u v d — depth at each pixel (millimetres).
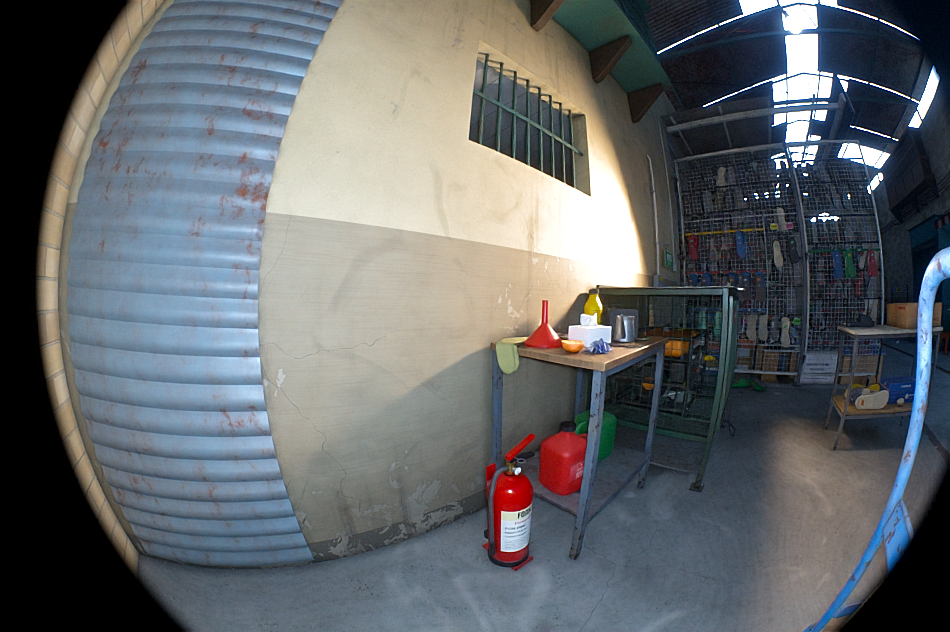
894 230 2664
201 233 440
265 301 582
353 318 761
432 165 944
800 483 718
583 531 741
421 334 916
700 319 2953
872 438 612
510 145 2659
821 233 1902
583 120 1710
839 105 1390
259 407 534
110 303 203
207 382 436
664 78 1994
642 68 1934
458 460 991
